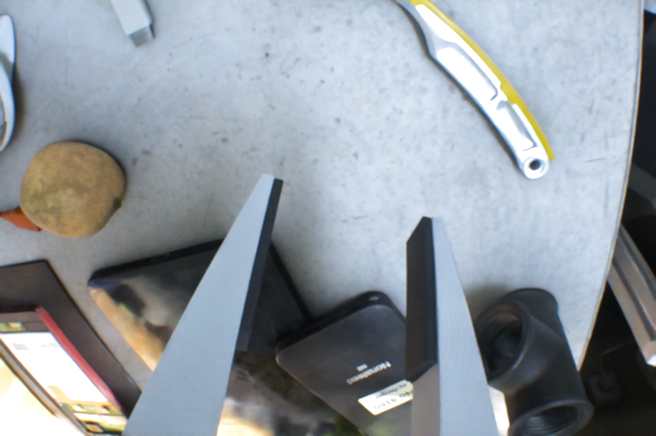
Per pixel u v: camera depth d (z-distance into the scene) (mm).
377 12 168
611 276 463
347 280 245
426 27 162
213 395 60
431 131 195
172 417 56
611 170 198
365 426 296
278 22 172
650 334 382
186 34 175
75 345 298
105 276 245
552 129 189
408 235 226
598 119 184
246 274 74
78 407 343
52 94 191
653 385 870
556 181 204
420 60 177
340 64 181
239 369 280
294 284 249
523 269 235
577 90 178
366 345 251
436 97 186
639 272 423
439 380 71
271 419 314
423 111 190
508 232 222
